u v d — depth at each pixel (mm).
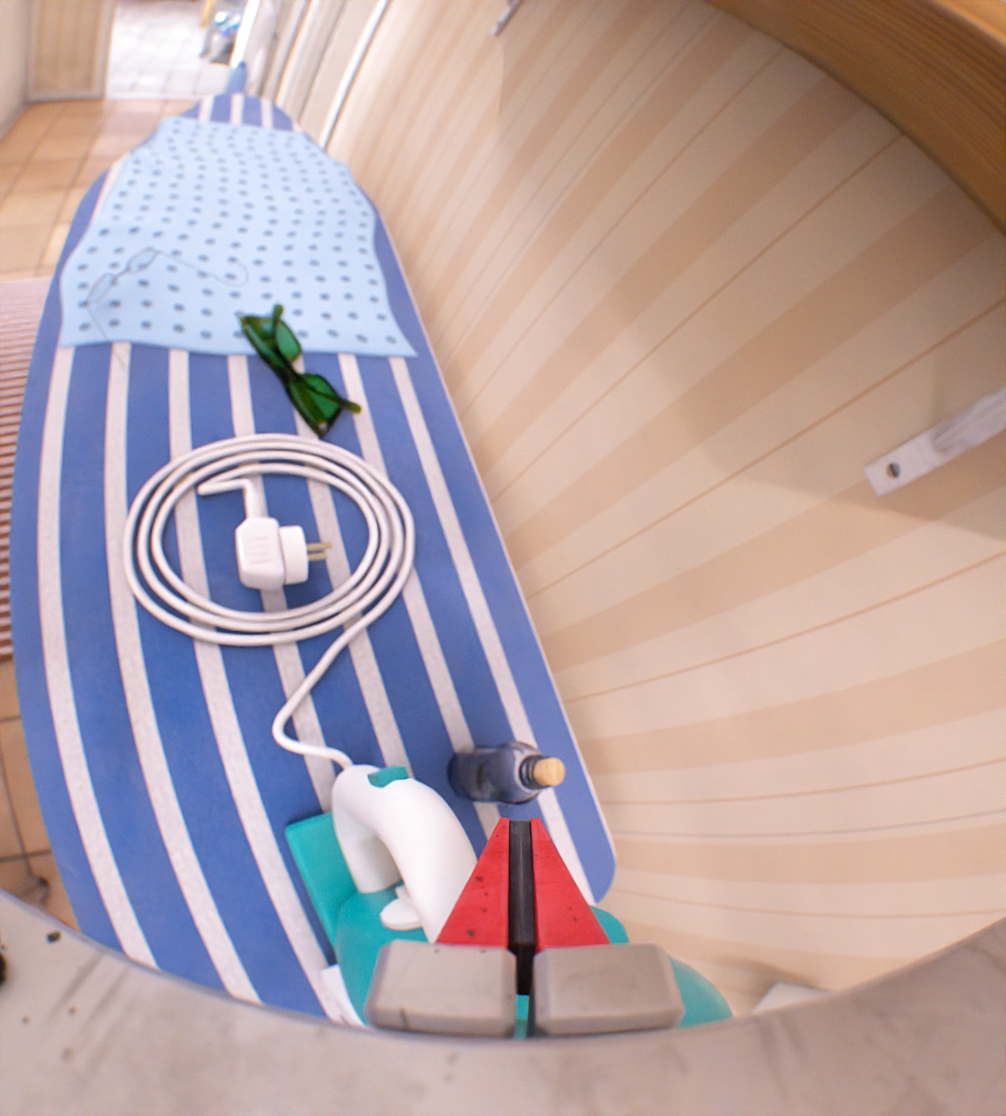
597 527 384
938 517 184
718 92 212
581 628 416
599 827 355
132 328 306
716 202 243
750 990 288
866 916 215
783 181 204
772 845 279
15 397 887
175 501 285
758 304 243
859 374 205
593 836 349
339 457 361
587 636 412
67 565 234
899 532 202
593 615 402
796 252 214
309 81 1132
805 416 236
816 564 245
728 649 301
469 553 395
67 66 1057
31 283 975
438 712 330
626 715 386
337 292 432
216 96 479
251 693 272
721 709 310
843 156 171
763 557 273
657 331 306
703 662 319
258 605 295
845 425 218
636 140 274
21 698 193
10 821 608
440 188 486
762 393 255
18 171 1013
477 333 473
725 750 309
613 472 362
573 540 409
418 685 331
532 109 344
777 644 271
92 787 199
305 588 316
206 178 404
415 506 386
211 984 184
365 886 236
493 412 472
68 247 291
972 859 163
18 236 979
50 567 227
